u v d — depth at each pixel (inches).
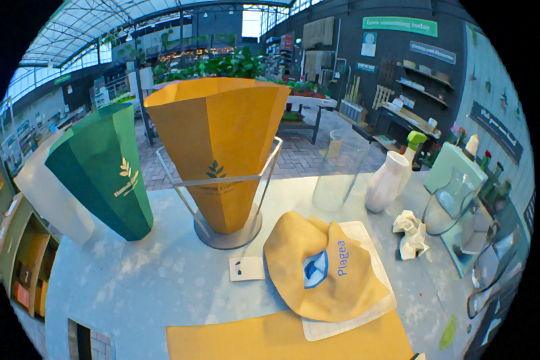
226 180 8.39
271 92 6.64
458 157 14.02
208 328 9.09
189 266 12.57
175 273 11.94
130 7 109.50
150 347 6.96
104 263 11.01
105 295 8.82
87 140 5.73
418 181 23.71
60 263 8.77
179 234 14.76
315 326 9.33
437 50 38.40
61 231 43.33
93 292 8.51
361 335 8.34
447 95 49.35
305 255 11.18
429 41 40.16
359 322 9.10
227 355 7.73
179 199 18.07
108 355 17.73
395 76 88.88
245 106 6.70
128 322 7.88
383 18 65.55
